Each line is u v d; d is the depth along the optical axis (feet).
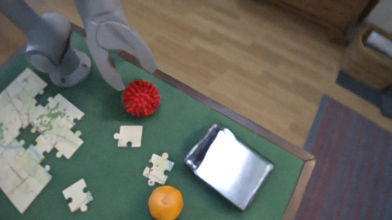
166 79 1.643
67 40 1.511
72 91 1.564
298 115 4.209
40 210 1.189
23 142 1.357
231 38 5.041
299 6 4.991
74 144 1.374
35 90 1.540
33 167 1.289
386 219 3.328
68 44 1.494
